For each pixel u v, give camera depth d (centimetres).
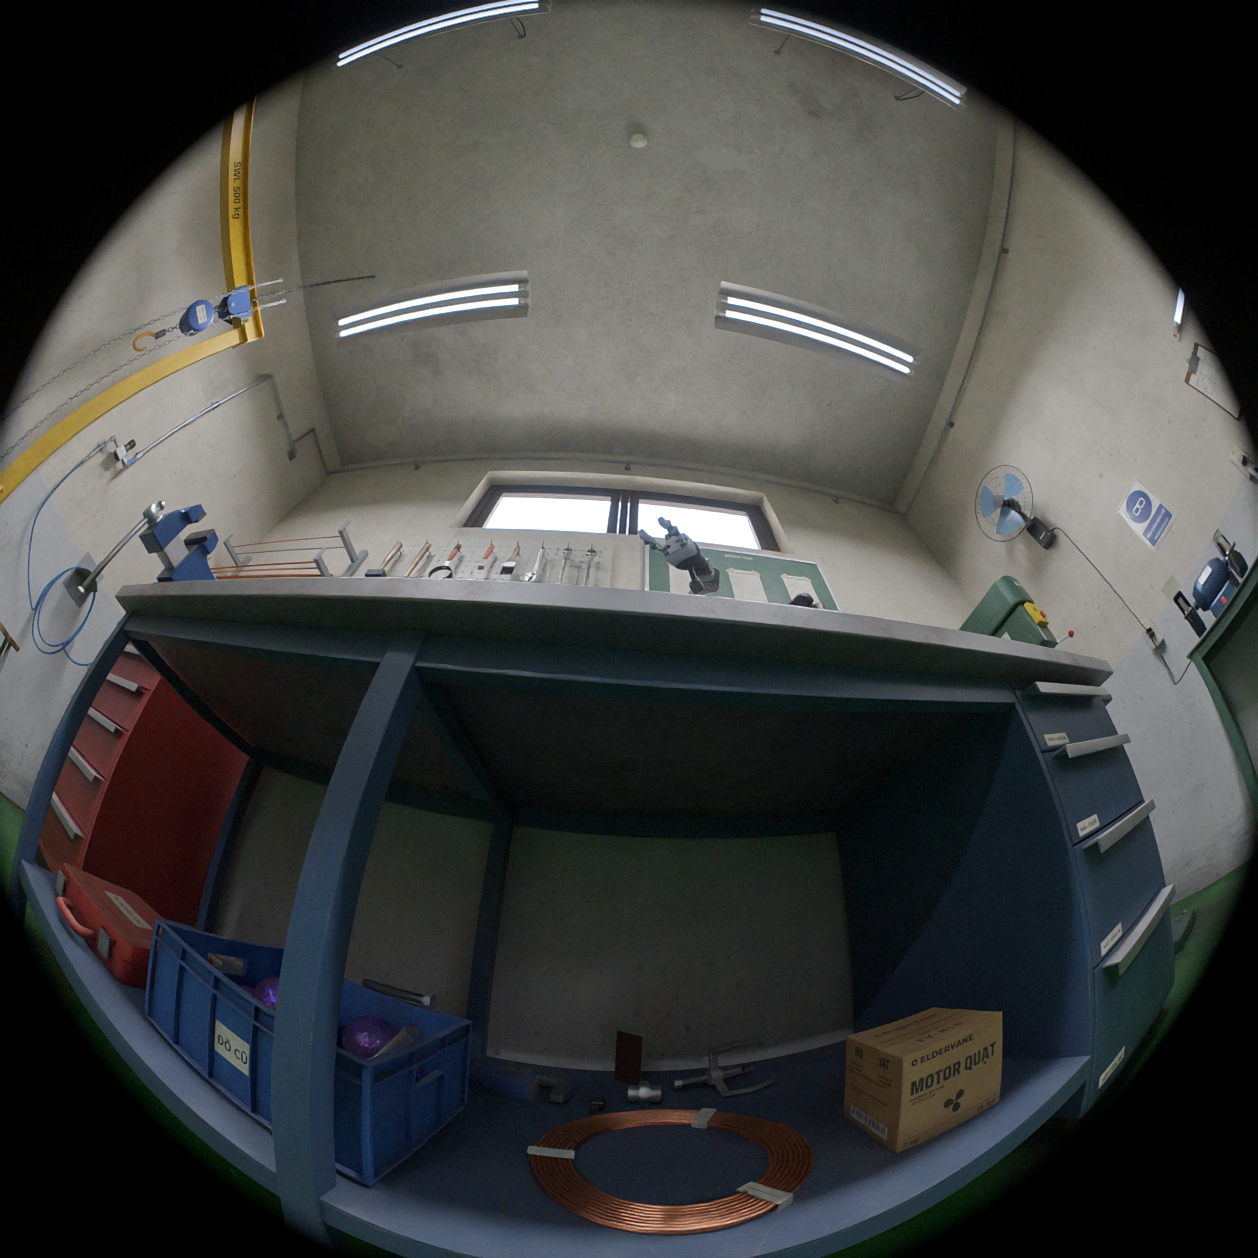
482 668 40.4
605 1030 61.6
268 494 174.6
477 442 241.8
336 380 190.2
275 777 90.1
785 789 77.1
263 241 74.8
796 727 56.2
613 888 85.2
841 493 250.8
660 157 94.6
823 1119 23.8
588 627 41.3
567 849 90.9
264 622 42.4
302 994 16.3
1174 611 43.7
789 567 173.8
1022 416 114.5
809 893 84.3
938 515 204.0
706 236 133.4
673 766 67.8
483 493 222.9
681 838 94.6
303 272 119.1
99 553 60.7
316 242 105.0
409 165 81.5
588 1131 26.7
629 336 186.6
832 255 128.0
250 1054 12.3
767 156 84.9
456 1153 16.9
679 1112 32.5
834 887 84.9
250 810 81.0
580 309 173.4
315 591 39.1
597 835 94.0
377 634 42.4
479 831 91.5
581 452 249.5
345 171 69.3
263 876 69.6
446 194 104.7
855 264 128.4
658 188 111.4
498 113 63.5
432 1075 25.4
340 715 62.4
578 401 220.8
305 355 163.3
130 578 82.5
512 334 184.1
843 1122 21.3
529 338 186.9
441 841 88.2
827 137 63.3
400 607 39.8
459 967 67.9
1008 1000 23.8
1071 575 102.4
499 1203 9.9
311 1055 13.0
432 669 40.1
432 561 157.1
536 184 108.0
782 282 149.1
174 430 85.4
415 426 228.1
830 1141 17.9
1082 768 33.5
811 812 91.8
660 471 236.0
